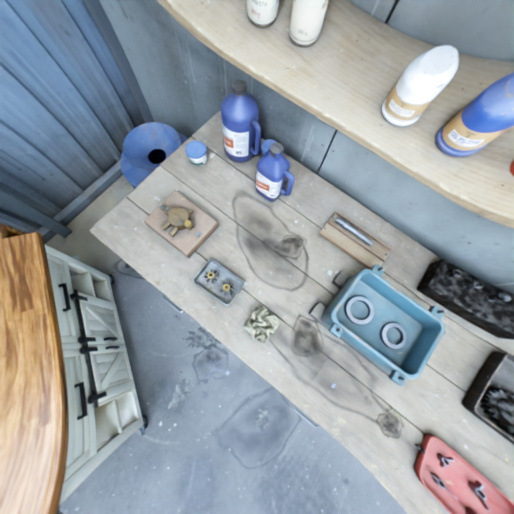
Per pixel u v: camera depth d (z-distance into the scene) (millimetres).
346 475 1530
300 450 1552
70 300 1205
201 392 1626
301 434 1575
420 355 758
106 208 1957
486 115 460
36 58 1399
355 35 603
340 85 568
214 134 1103
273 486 1504
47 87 1458
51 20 1391
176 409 1596
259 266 948
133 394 1485
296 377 847
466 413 837
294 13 560
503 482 806
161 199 1013
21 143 1475
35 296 1046
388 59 586
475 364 876
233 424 1581
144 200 1010
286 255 961
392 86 568
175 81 1236
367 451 796
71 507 1490
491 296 854
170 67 1182
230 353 1694
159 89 1380
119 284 1801
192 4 612
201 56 1009
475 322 888
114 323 1536
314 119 895
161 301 1775
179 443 1547
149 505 1480
